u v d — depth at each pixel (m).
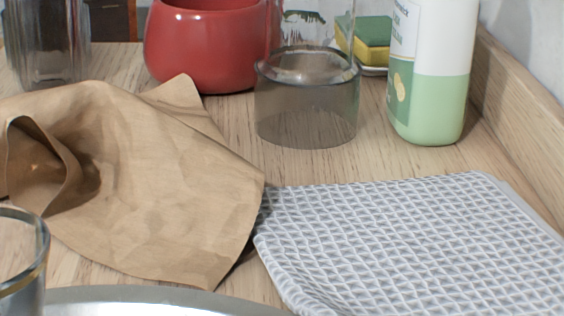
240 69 0.651
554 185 0.491
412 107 0.572
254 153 0.569
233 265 0.437
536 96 0.527
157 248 0.442
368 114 0.642
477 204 0.491
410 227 0.463
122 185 0.483
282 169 0.547
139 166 0.460
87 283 0.418
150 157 0.457
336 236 0.452
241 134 0.599
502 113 0.591
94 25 1.675
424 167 0.556
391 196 0.497
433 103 0.566
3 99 0.477
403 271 0.421
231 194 0.453
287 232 0.454
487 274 0.420
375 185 0.511
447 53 0.549
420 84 0.562
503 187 0.512
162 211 0.450
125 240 0.449
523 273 0.422
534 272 0.423
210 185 0.453
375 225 0.465
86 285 0.383
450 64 0.553
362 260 0.430
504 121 0.587
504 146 0.588
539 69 0.561
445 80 0.559
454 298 0.400
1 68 0.721
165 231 0.448
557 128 0.486
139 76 0.708
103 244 0.449
